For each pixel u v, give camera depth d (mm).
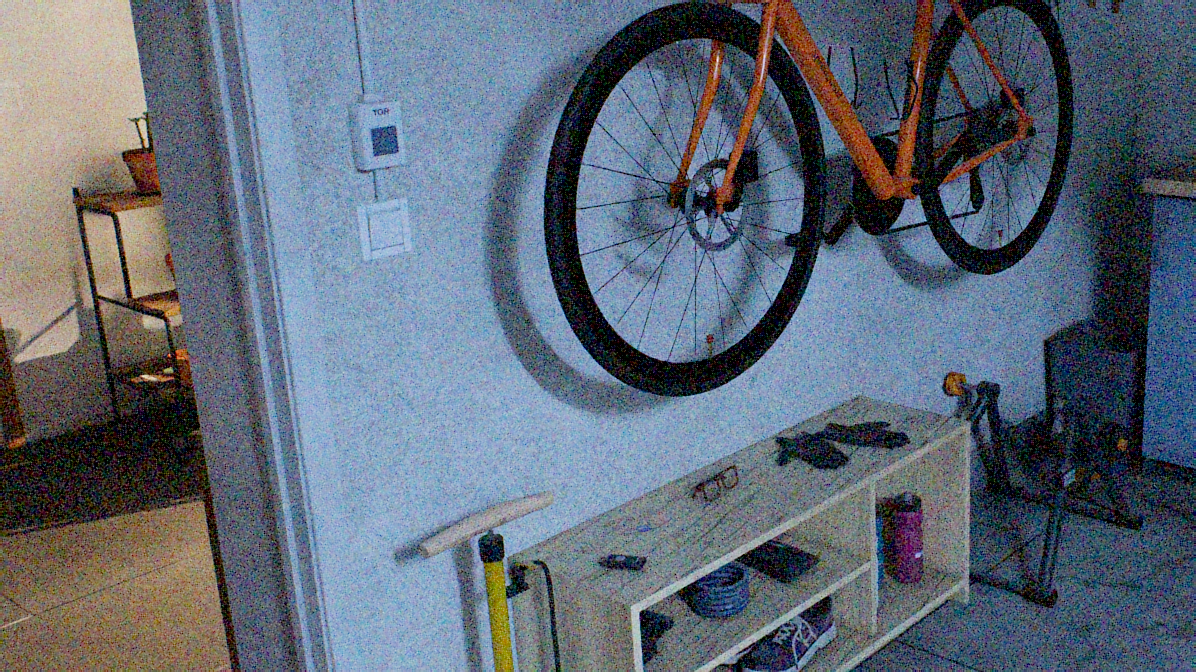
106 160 4273
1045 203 3217
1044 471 3874
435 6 2071
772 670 2643
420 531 2204
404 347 2122
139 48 1999
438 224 2138
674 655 2426
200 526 3588
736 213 2720
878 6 3003
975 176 3049
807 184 2465
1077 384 3845
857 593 2835
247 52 1830
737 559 2800
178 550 3447
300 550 2064
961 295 3495
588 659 2285
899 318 3272
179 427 4337
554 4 2258
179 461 4049
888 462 2765
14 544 3496
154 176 4188
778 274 2862
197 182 1988
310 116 1930
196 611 3126
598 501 2528
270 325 1955
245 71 1842
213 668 2877
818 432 2905
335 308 2012
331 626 2081
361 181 2014
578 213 2375
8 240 4078
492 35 2166
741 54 2658
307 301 1957
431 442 2194
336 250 1998
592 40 2339
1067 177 3877
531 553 2374
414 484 2179
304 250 1941
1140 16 4103
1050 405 4016
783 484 2661
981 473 3732
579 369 2436
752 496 2605
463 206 2172
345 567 2081
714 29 2197
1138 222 4275
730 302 2749
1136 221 4279
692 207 2245
